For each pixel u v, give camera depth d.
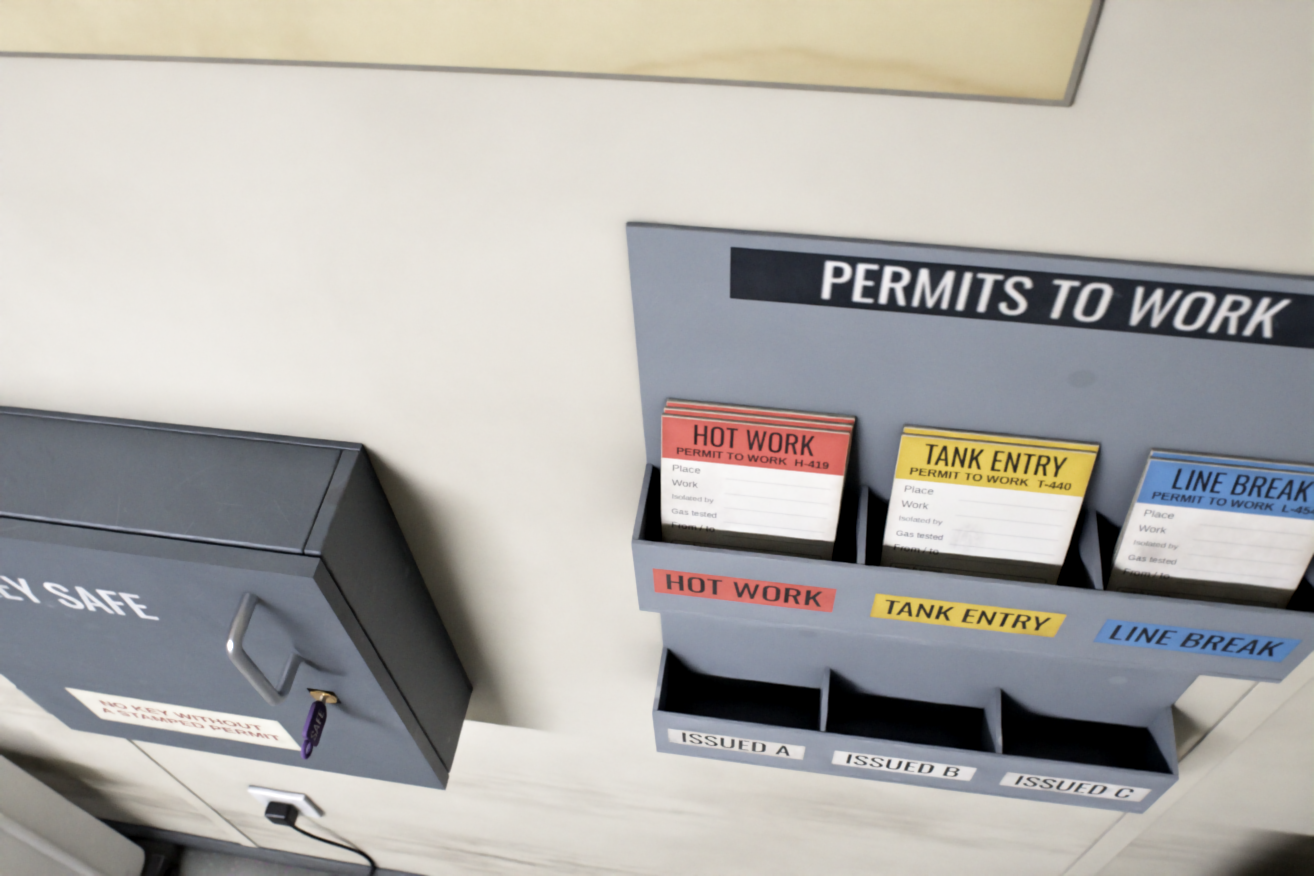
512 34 0.431
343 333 0.614
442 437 0.684
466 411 0.657
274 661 0.774
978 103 0.426
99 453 0.712
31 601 0.761
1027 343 0.525
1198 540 0.596
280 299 0.598
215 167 0.523
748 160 0.468
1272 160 0.423
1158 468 0.573
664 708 0.900
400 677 0.820
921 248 0.488
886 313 0.525
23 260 0.606
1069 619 0.620
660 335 0.565
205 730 0.942
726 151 0.466
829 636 0.812
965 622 0.641
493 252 0.541
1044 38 0.395
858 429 0.602
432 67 0.451
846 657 0.836
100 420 0.729
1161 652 0.635
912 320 0.526
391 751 0.900
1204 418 0.548
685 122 0.457
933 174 0.458
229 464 0.700
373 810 1.460
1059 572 0.626
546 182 0.497
